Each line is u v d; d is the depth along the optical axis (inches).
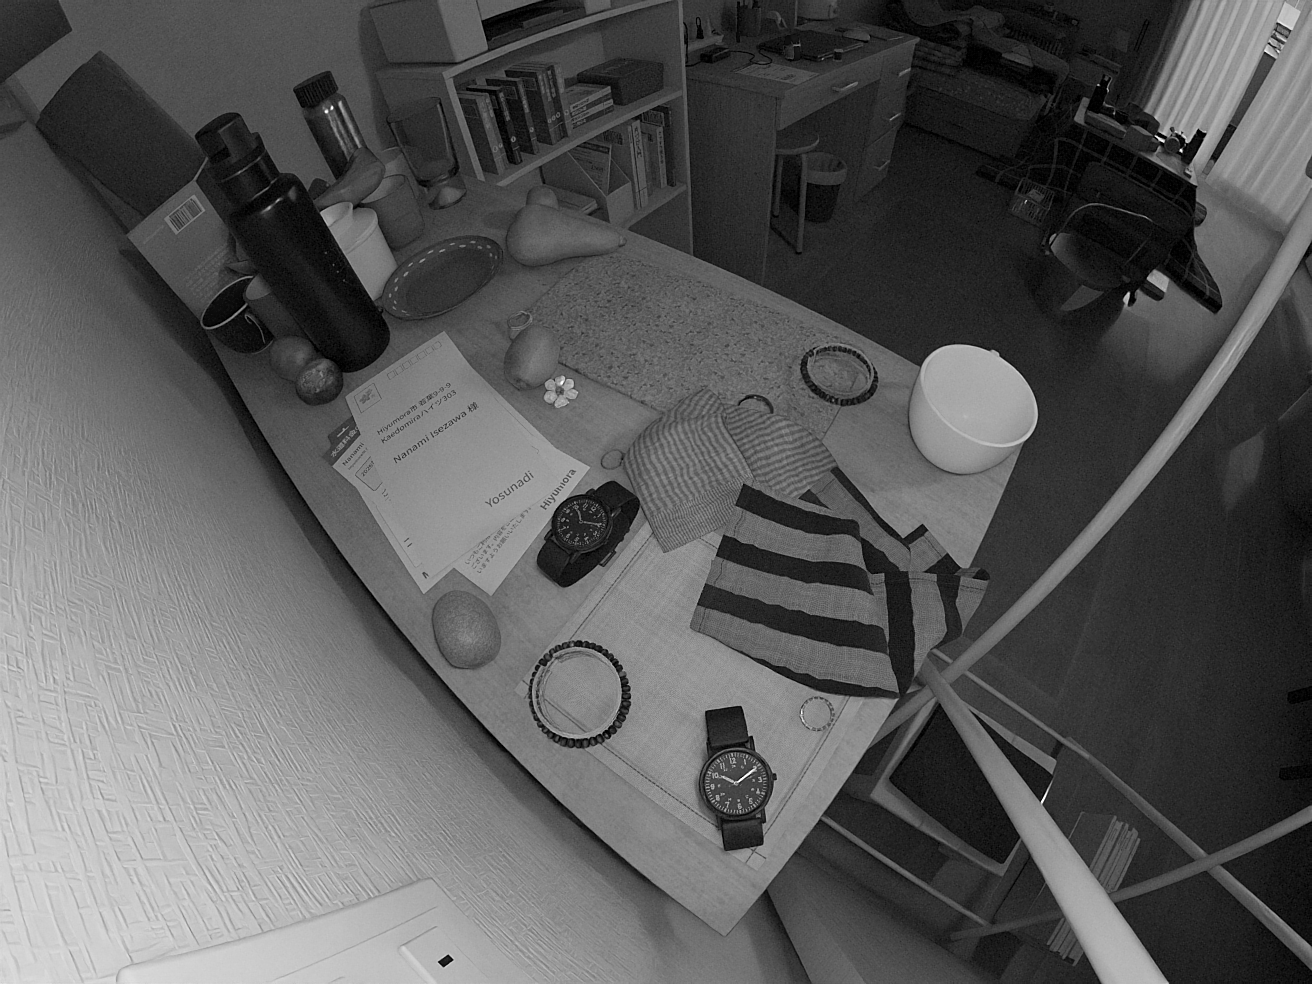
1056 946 22.45
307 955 2.81
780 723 11.14
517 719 11.65
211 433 13.78
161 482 7.95
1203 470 48.55
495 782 11.31
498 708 11.80
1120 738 35.78
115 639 3.97
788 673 11.36
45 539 3.69
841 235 72.94
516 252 18.55
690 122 51.18
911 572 12.01
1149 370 57.17
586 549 11.73
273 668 7.10
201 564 7.38
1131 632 40.55
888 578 12.20
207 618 6.31
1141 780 33.37
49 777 2.05
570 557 11.71
